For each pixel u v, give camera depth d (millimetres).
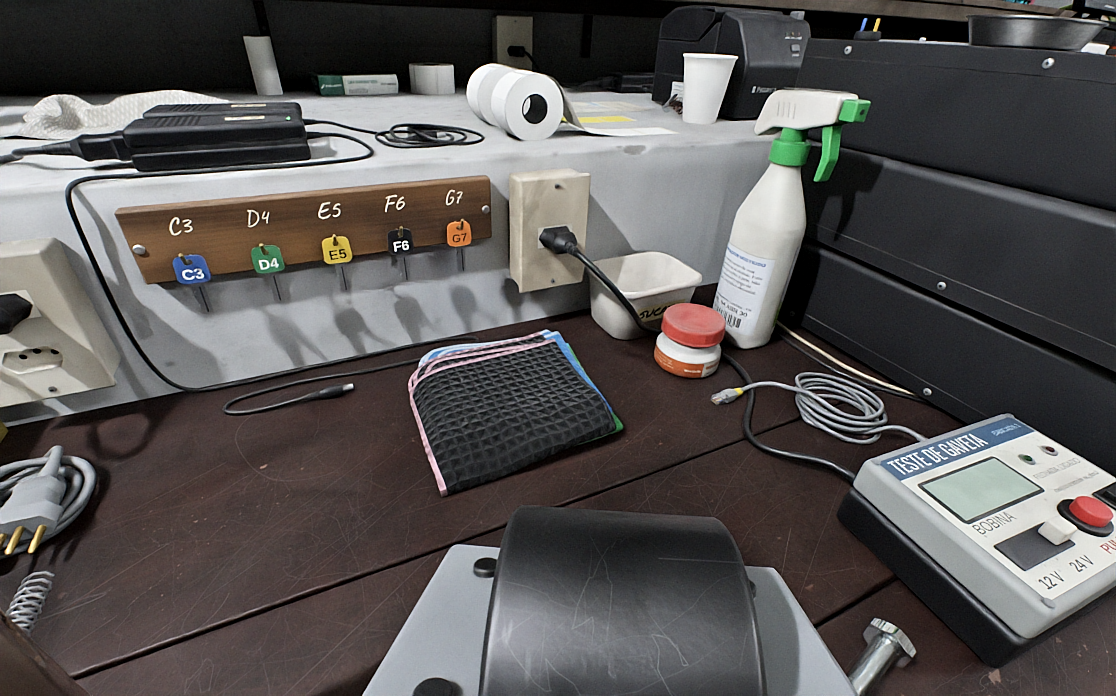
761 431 432
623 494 368
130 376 433
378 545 325
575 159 507
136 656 265
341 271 436
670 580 73
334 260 429
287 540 325
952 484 302
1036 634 246
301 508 347
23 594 289
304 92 823
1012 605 251
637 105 805
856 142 475
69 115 513
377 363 496
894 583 313
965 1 1055
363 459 388
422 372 462
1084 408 362
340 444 400
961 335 424
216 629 280
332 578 304
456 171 463
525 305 575
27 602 269
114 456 381
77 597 289
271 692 251
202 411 427
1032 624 244
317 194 410
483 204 476
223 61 822
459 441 378
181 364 446
